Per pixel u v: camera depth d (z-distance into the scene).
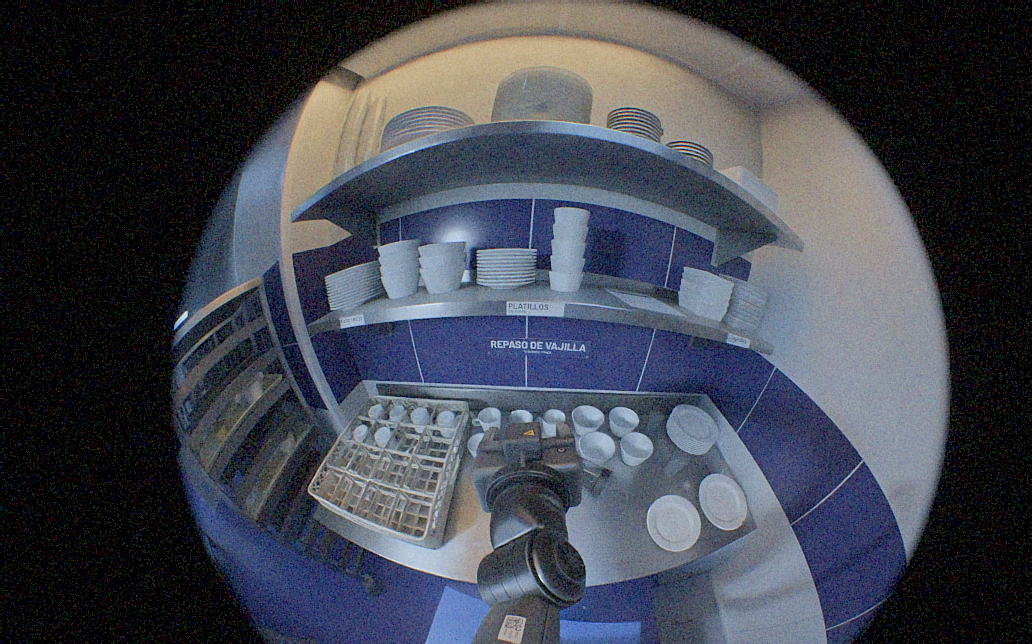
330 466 0.381
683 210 0.419
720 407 0.783
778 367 0.469
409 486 0.485
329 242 0.353
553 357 0.749
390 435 0.562
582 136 0.174
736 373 0.688
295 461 0.350
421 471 0.545
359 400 0.718
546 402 0.826
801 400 0.369
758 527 0.432
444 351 0.705
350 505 0.364
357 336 0.614
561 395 0.810
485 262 0.372
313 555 0.444
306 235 0.230
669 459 0.693
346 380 0.625
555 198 0.444
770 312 0.481
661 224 0.483
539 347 0.720
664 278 0.591
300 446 0.396
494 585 0.072
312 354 0.414
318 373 0.453
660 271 0.577
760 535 0.408
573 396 0.815
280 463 0.288
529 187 0.418
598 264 0.569
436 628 0.213
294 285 0.261
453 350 0.706
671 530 0.462
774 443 0.465
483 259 0.373
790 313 0.392
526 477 0.144
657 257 0.550
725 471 0.631
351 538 0.297
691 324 0.377
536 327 0.682
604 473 0.549
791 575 0.201
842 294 0.175
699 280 0.422
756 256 0.483
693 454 0.711
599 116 0.263
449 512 0.471
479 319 0.650
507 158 0.253
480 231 0.485
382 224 0.397
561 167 0.304
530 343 0.710
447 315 0.346
